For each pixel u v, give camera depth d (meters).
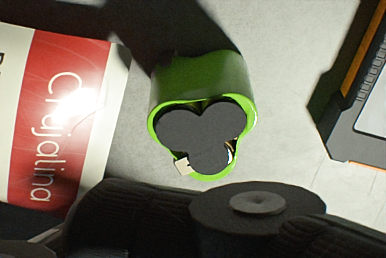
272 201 0.083
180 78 0.238
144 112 0.280
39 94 0.246
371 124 0.256
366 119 0.255
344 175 0.292
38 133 0.255
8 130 0.252
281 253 0.070
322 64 0.261
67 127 0.258
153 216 0.087
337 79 0.264
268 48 0.259
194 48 0.261
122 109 0.280
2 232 0.327
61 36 0.243
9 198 0.278
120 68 0.249
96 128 0.263
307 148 0.284
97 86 0.252
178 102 0.223
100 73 0.249
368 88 0.246
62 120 0.255
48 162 0.265
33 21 0.259
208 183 0.299
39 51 0.242
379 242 0.067
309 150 0.285
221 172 0.239
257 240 0.073
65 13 0.256
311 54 0.259
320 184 0.295
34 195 0.277
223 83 0.227
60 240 0.107
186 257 0.081
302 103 0.272
